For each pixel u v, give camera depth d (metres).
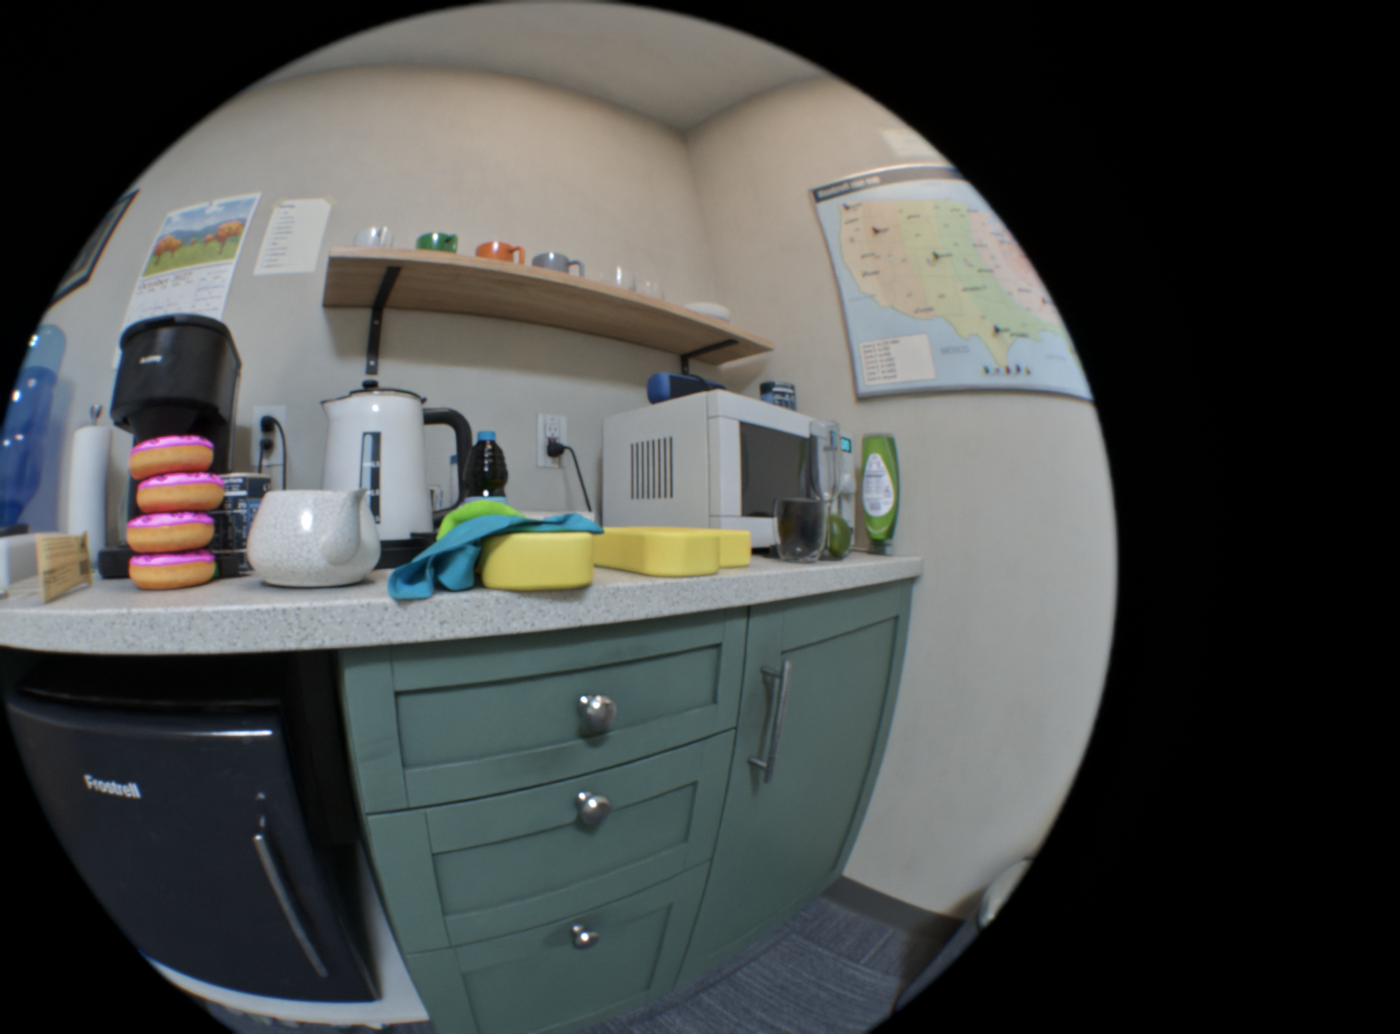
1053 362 0.369
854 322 0.861
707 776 0.559
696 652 0.536
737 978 0.704
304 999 0.353
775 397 0.987
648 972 0.594
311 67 0.531
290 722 0.459
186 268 0.641
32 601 0.225
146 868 0.276
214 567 0.410
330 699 0.899
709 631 0.532
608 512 1.003
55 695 0.273
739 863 0.629
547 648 0.443
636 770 0.505
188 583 0.368
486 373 0.989
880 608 0.738
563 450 1.039
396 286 0.777
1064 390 0.361
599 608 0.439
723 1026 0.549
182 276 0.641
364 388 0.560
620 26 0.553
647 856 0.541
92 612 0.240
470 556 0.375
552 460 1.068
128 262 0.540
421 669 0.393
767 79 0.691
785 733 0.641
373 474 0.558
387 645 0.379
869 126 0.521
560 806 0.466
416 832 0.399
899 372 0.784
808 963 0.680
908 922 0.630
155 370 0.394
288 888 0.361
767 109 0.821
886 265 0.728
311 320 0.810
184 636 0.284
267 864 0.315
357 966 0.396
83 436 0.474
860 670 0.737
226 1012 0.349
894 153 0.518
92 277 0.472
